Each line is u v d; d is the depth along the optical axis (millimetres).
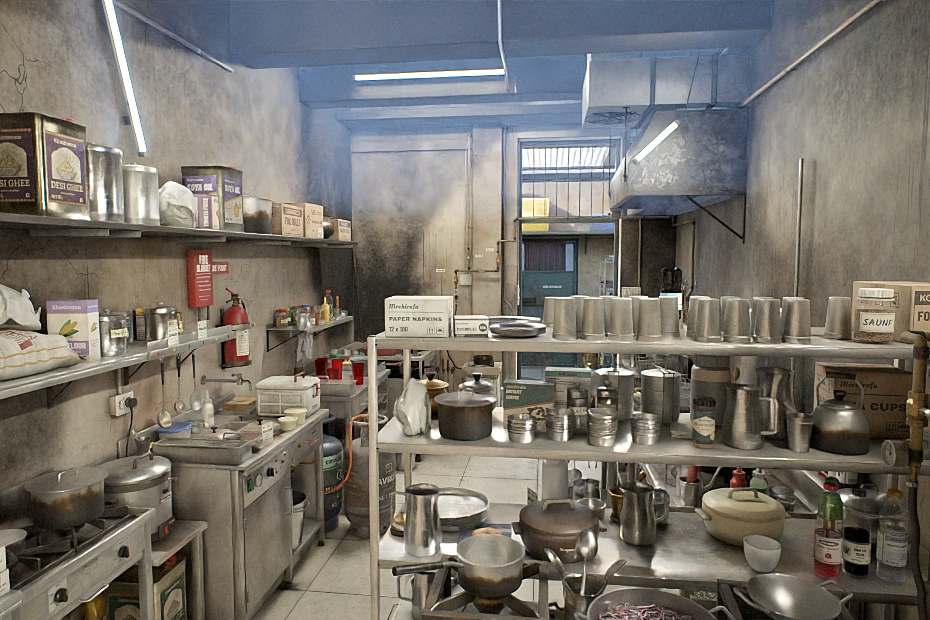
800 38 2942
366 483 3806
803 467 1661
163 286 3103
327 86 4750
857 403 1861
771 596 1519
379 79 4684
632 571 1774
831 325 1782
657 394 2010
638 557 1857
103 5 2622
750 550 1765
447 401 1849
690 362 4572
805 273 2861
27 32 2277
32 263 2309
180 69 3229
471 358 6062
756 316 1713
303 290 4899
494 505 2246
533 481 4842
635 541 1933
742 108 3686
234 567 2743
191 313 3351
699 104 3754
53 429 2416
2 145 1993
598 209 9409
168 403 3153
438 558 1852
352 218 6117
